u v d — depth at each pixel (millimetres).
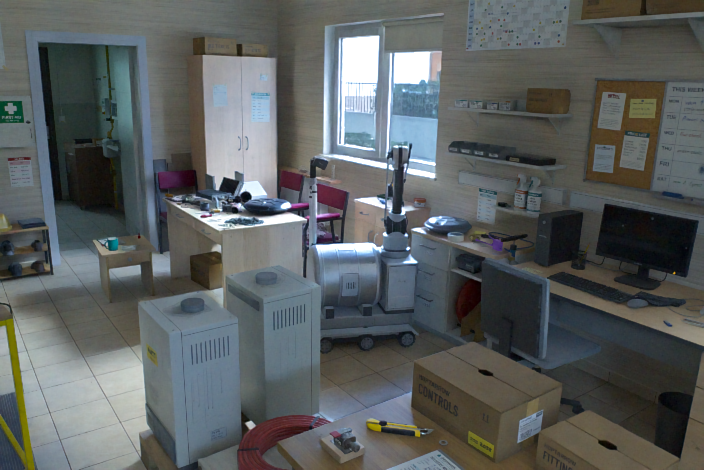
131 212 6538
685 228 2928
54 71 8172
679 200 3070
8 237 5329
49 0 5091
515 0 3827
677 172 3121
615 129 3377
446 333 4120
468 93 4277
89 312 4533
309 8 5833
